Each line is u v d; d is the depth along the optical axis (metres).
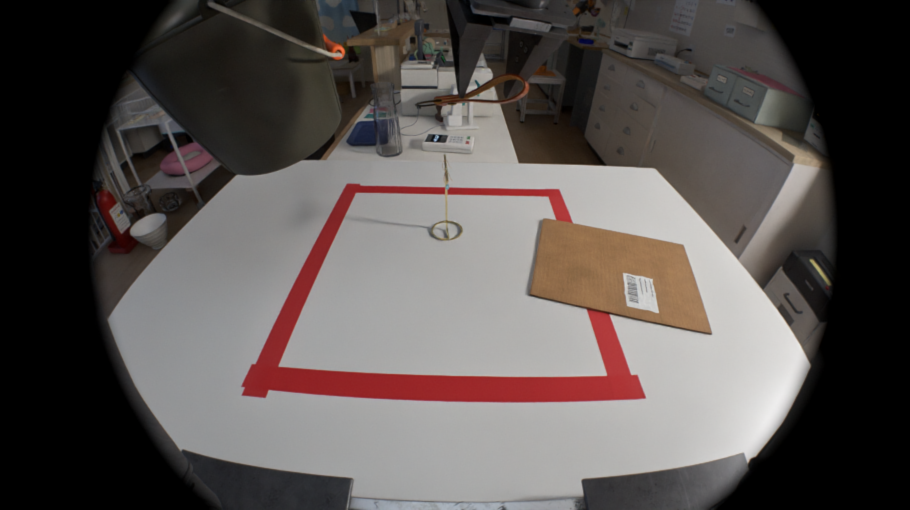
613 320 0.470
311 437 0.334
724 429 0.337
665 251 0.590
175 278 0.509
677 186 1.679
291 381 0.384
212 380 0.375
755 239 1.163
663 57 1.957
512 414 0.363
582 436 0.343
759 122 1.145
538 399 0.378
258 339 0.428
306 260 0.556
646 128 1.938
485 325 0.460
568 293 0.505
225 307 0.468
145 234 1.597
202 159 2.088
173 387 0.360
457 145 0.999
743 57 1.585
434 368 0.407
